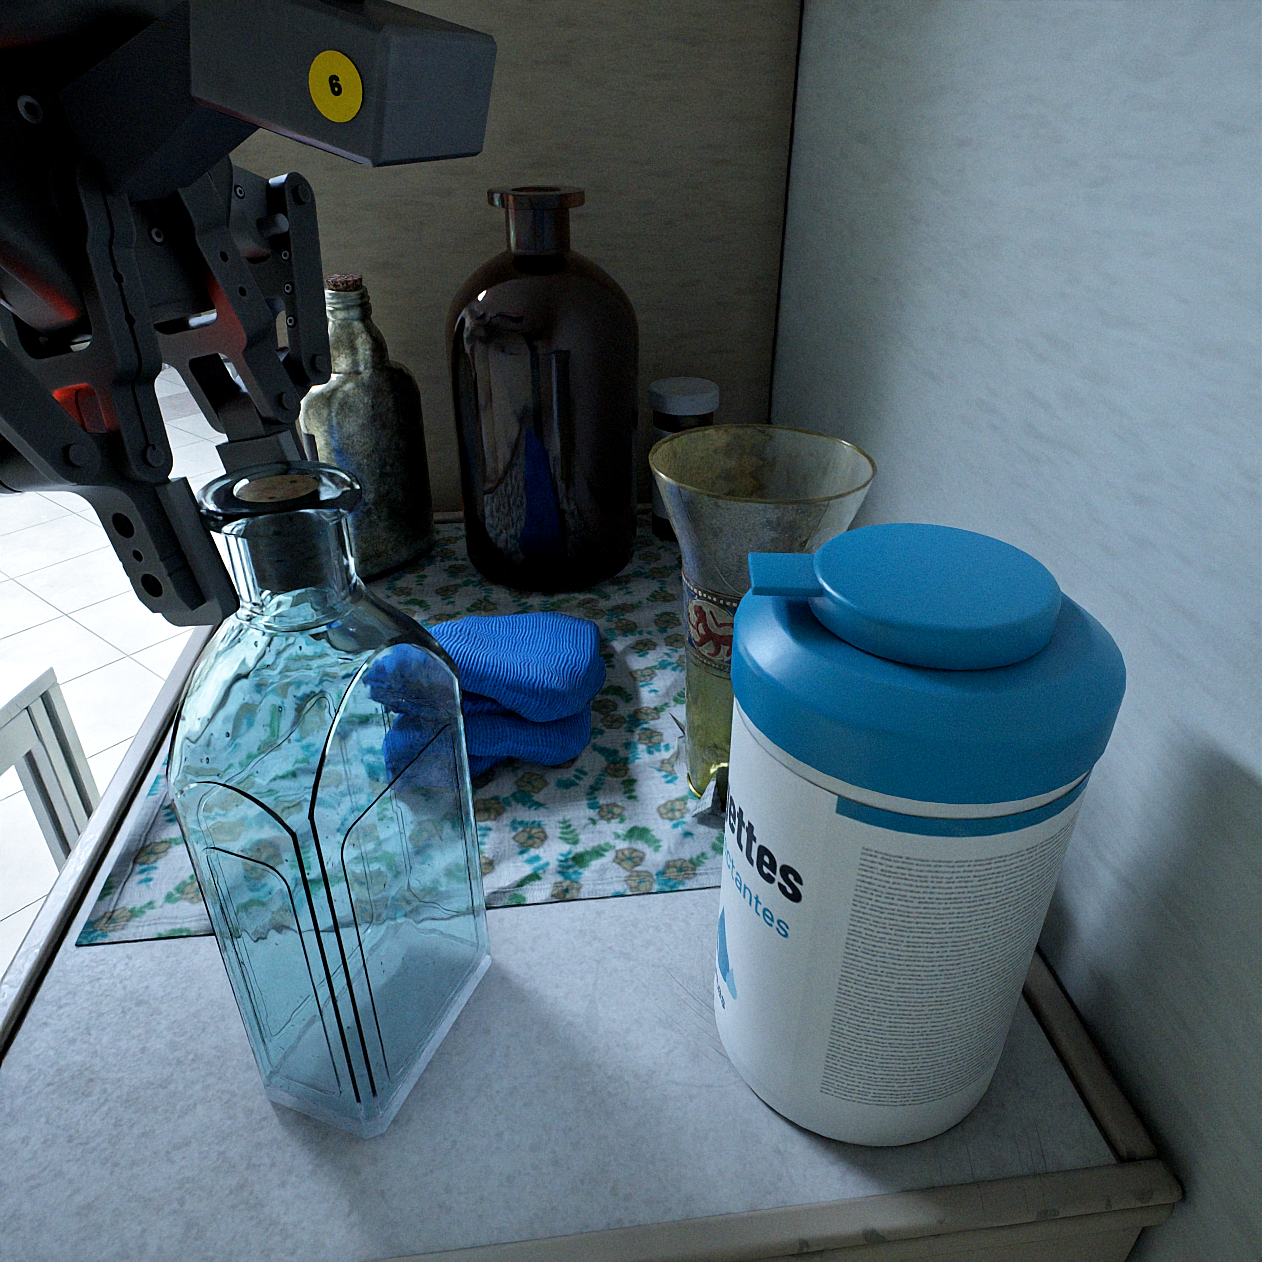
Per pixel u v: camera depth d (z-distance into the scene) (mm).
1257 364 256
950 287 433
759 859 278
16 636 2188
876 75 505
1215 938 285
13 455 202
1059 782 236
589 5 601
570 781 471
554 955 380
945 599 244
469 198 649
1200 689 285
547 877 415
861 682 234
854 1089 296
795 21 620
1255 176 253
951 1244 292
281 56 167
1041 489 367
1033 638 238
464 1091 329
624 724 513
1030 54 357
